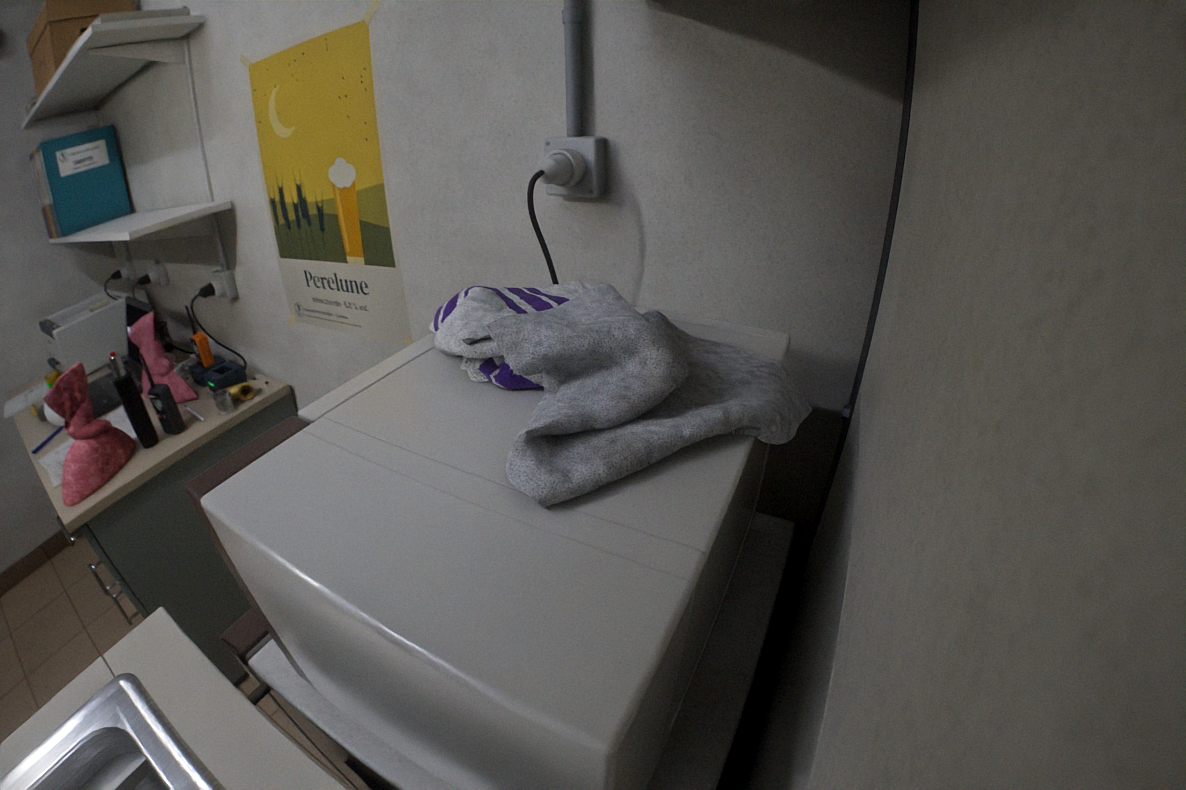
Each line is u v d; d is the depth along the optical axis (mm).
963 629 101
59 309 1433
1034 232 103
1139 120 52
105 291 1464
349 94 731
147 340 1067
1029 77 102
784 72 470
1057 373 84
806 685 309
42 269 1331
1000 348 121
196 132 959
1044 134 95
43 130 1171
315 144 817
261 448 351
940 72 239
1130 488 52
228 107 883
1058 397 82
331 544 268
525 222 707
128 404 902
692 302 652
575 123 582
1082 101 72
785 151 512
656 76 532
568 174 578
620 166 607
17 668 1049
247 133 890
